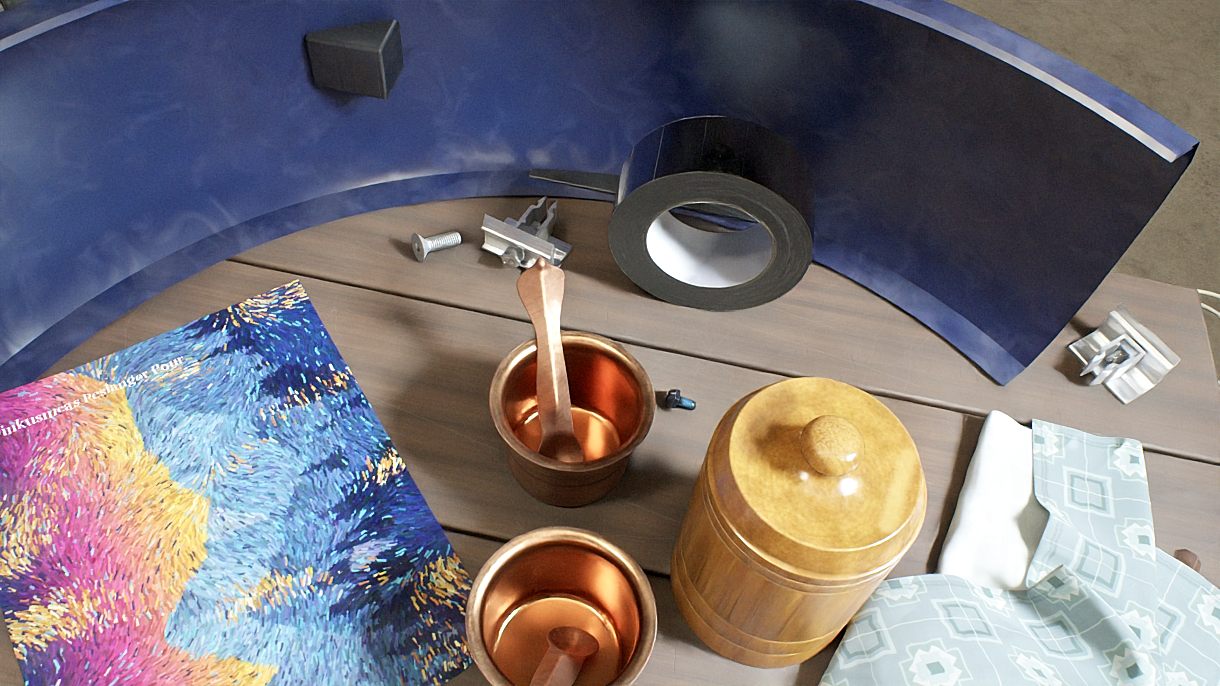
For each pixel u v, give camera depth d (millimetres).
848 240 676
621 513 550
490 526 539
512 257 629
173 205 621
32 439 547
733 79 638
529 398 568
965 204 619
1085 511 568
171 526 524
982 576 538
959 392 617
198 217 633
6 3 554
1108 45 2201
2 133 513
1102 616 498
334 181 667
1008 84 544
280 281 628
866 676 481
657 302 641
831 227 678
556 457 561
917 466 423
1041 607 528
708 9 600
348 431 566
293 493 541
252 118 616
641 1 604
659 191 559
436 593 514
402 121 662
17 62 491
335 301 622
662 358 615
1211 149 2014
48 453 543
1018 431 597
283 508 535
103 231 597
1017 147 569
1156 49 2208
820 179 668
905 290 658
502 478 557
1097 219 556
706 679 498
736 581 438
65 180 561
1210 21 2296
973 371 628
